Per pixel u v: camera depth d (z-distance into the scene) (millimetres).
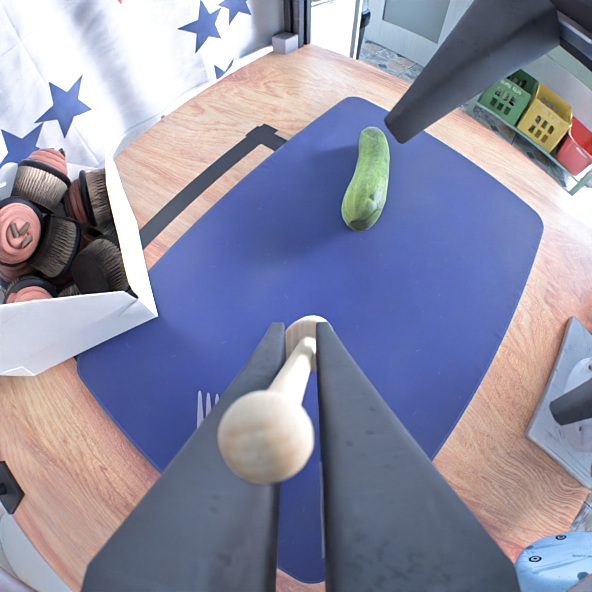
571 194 1399
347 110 425
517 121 1438
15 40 156
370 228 352
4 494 225
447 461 269
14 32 146
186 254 344
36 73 213
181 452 51
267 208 363
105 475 263
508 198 372
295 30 466
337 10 817
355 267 336
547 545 119
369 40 1881
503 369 298
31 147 286
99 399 288
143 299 269
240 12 397
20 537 365
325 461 52
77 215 256
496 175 391
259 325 316
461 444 274
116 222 216
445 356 302
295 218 357
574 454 245
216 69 449
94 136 357
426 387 292
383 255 341
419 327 313
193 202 373
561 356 289
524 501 242
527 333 311
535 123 1283
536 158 1493
